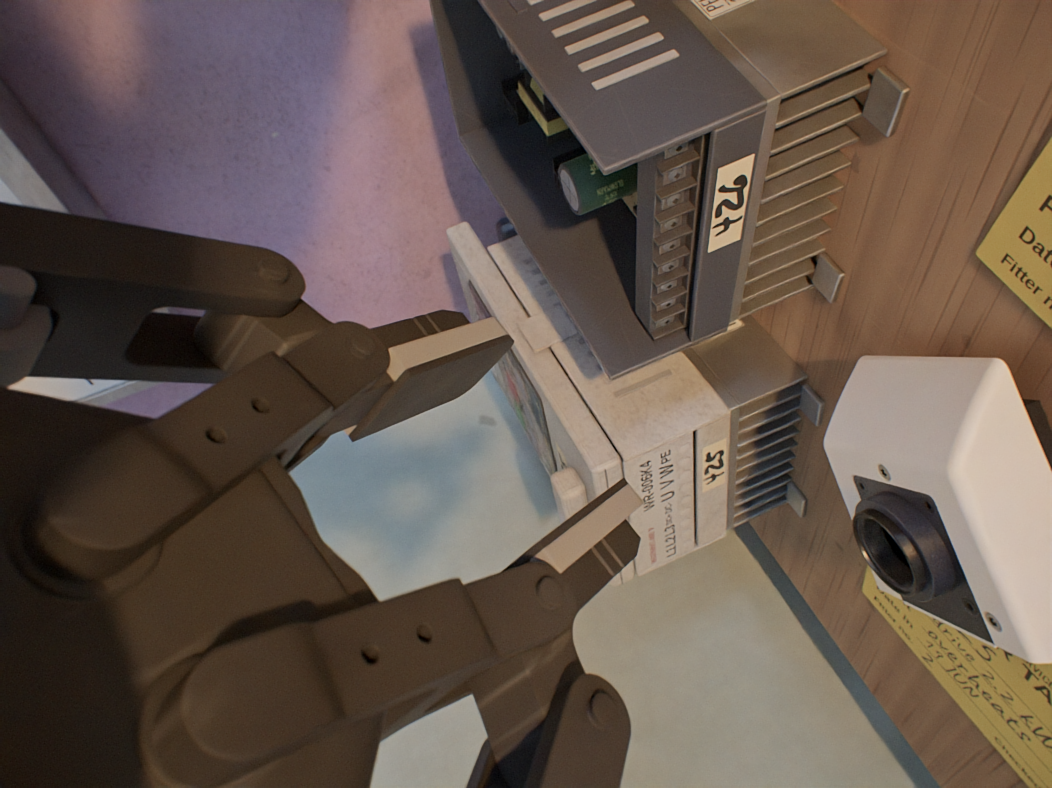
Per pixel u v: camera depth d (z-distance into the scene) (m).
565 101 0.279
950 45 0.256
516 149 0.439
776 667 0.592
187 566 0.107
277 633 0.099
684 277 0.339
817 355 0.395
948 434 0.274
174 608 0.103
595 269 0.390
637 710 0.586
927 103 0.272
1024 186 0.249
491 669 0.140
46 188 0.458
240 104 0.548
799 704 0.578
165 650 0.100
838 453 0.329
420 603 0.117
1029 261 0.258
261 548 0.115
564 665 0.140
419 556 0.672
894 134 0.290
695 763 0.564
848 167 0.318
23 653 0.092
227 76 0.533
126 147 0.541
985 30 0.243
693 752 0.568
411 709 0.125
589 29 0.298
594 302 0.380
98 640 0.097
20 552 0.096
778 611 0.614
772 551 0.559
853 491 0.331
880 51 0.278
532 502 0.687
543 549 0.148
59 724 0.090
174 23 0.502
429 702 0.128
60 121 0.517
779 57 0.282
